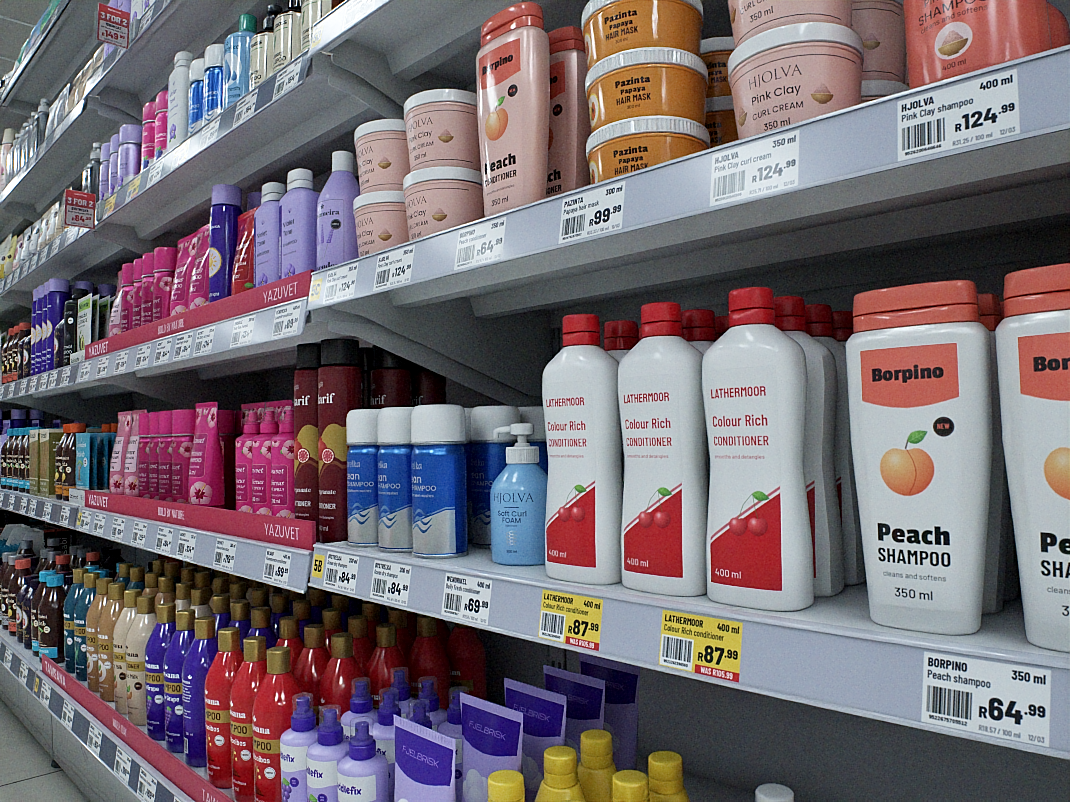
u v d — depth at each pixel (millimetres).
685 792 583
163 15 1216
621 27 576
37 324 1784
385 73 922
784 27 482
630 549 560
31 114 1962
